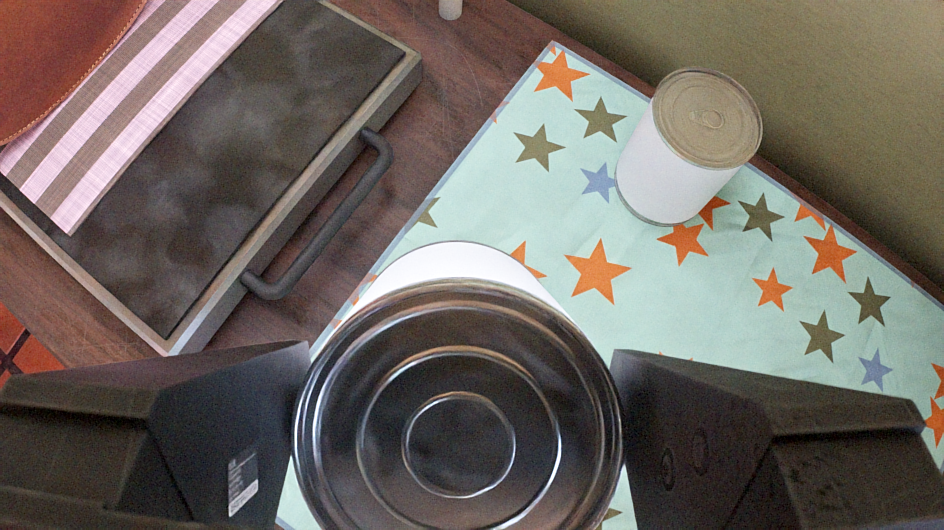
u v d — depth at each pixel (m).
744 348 0.501
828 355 0.503
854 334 0.509
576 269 0.513
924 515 0.070
